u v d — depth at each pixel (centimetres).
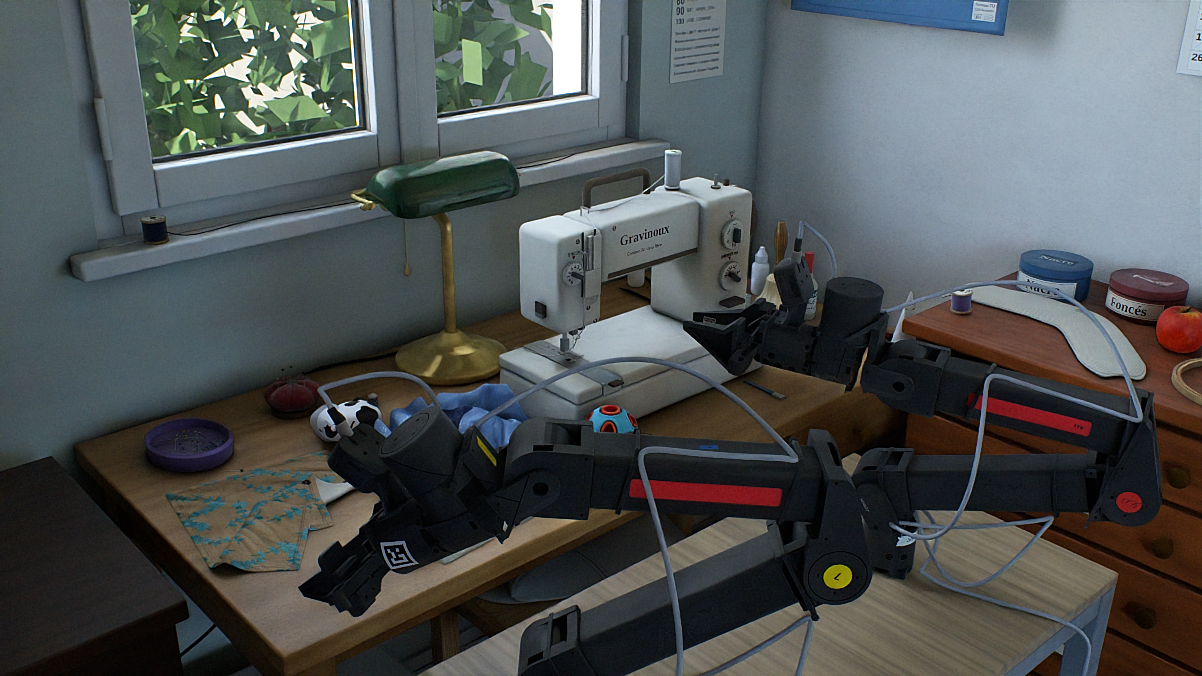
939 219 208.6
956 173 203.6
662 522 181.2
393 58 172.8
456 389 171.5
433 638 183.9
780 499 90.3
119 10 143.8
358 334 181.9
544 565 174.1
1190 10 167.5
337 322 178.5
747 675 114.1
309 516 136.0
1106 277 187.8
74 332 150.7
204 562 128.6
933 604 125.5
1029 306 173.8
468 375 172.7
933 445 173.3
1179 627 150.9
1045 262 179.6
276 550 130.8
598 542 178.8
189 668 178.7
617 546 177.8
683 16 210.3
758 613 94.5
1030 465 120.4
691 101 218.8
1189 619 149.6
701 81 219.1
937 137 204.7
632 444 91.3
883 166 214.8
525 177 190.1
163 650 119.9
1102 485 114.3
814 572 91.0
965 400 119.1
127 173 150.5
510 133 192.5
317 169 169.5
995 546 136.4
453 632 183.0
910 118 207.8
